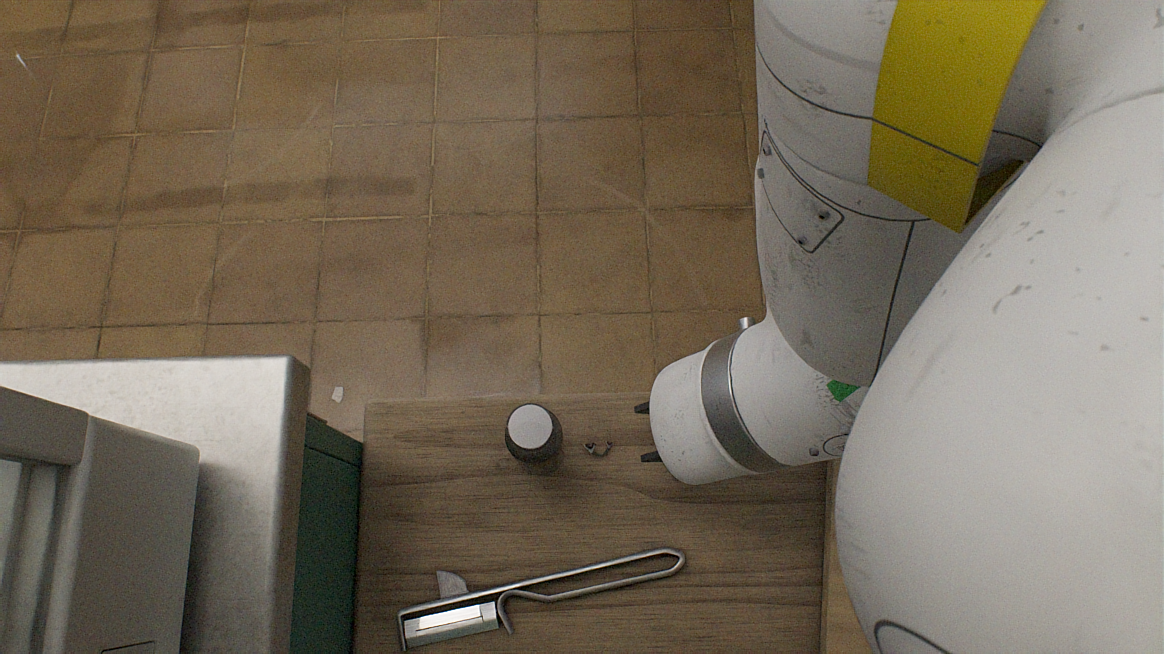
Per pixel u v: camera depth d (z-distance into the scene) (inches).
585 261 52.72
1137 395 3.15
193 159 55.93
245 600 13.61
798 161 7.72
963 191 6.28
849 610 17.86
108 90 58.01
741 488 19.40
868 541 4.08
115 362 15.05
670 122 55.91
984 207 6.82
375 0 59.92
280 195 54.83
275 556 13.91
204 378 14.89
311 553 16.19
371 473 19.73
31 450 9.44
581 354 50.71
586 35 58.41
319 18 59.52
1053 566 3.15
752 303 51.52
